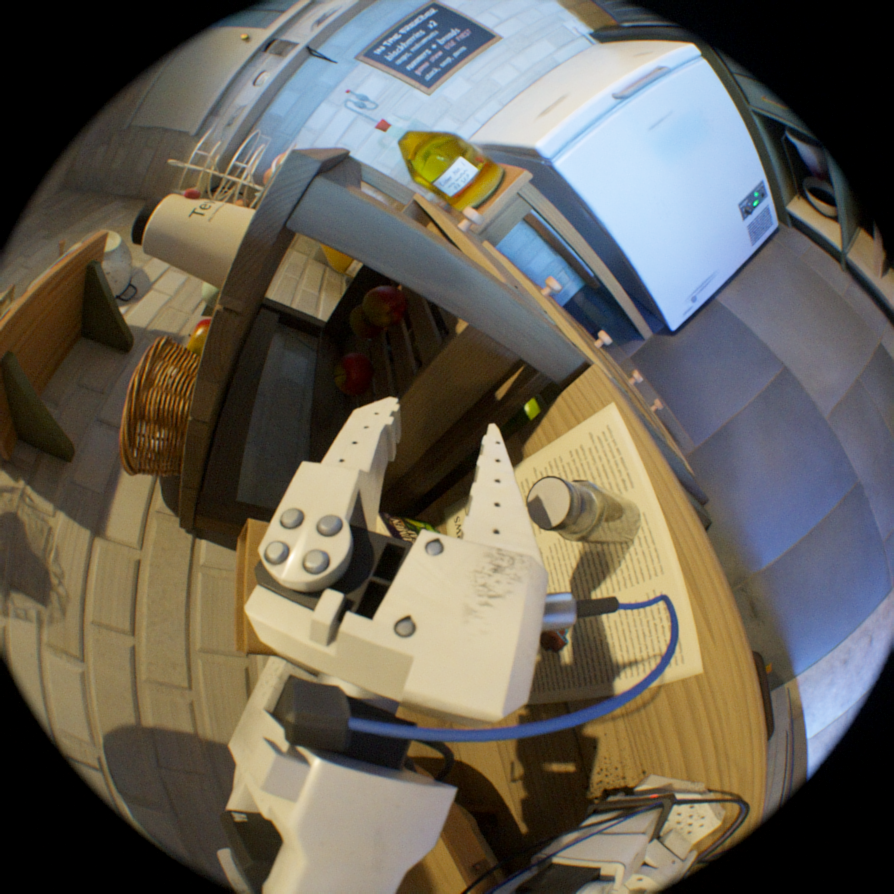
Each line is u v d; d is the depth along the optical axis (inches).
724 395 32.17
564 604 3.11
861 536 13.01
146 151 16.55
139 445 9.88
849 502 15.62
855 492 15.01
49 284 5.87
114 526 10.58
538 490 6.42
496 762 8.56
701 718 4.69
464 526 3.52
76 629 6.22
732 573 26.80
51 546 7.03
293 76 17.92
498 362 12.36
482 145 28.50
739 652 4.77
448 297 8.21
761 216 21.75
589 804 5.42
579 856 2.23
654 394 40.48
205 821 4.25
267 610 2.57
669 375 39.03
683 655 5.93
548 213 26.75
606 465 9.39
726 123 12.01
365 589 2.81
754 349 28.93
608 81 12.90
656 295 32.77
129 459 9.78
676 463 20.06
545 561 10.12
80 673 5.09
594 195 22.69
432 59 19.86
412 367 18.14
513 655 2.28
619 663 7.19
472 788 8.65
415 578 2.77
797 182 13.48
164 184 22.88
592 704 7.24
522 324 9.33
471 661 2.24
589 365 11.19
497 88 24.77
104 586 8.68
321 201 5.51
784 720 9.53
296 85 19.35
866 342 13.02
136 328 16.62
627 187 21.81
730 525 28.66
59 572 6.81
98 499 10.52
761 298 27.72
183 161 21.68
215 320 6.74
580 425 10.42
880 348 10.64
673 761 4.54
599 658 7.70
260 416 21.29
